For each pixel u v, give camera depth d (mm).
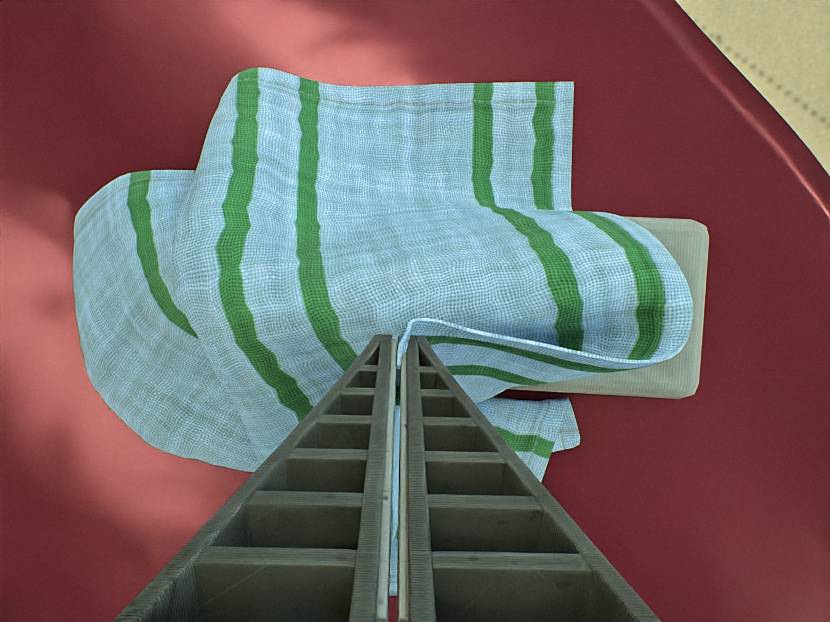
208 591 68
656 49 227
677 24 226
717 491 233
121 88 240
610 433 234
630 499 235
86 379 246
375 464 87
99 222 220
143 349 210
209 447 223
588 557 69
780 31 224
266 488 83
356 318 170
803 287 227
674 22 226
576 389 207
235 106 208
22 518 251
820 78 224
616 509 236
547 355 156
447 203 216
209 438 222
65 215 244
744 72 226
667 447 233
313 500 79
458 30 231
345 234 192
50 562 251
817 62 224
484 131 231
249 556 68
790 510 231
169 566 66
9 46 242
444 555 69
